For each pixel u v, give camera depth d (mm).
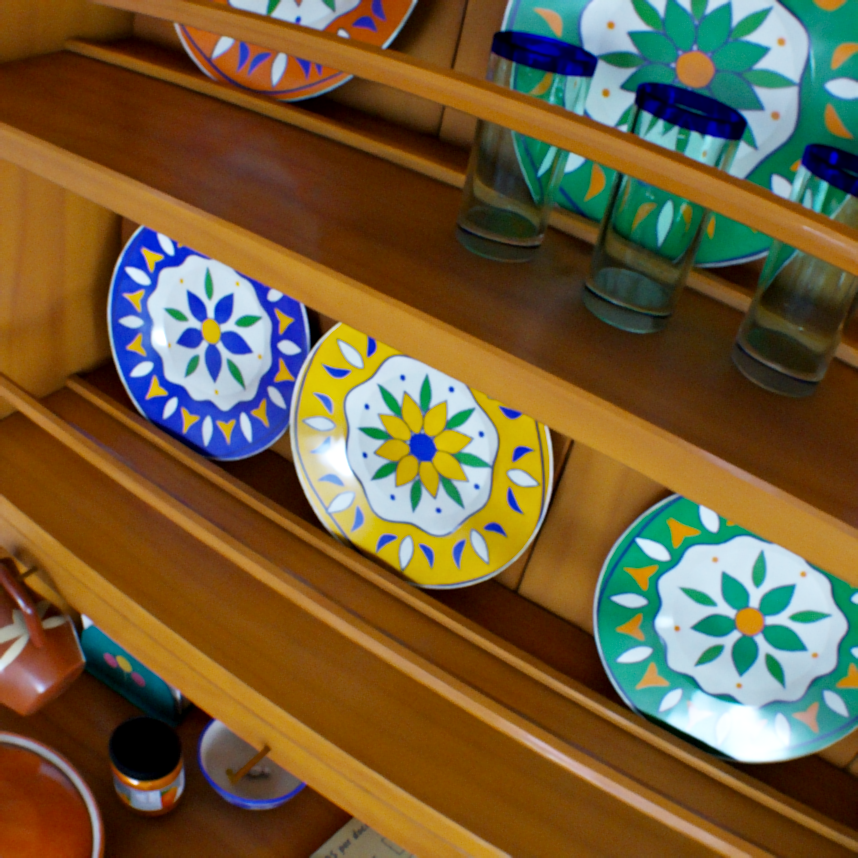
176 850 710
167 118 439
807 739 486
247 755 800
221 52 488
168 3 337
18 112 417
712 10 367
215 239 353
